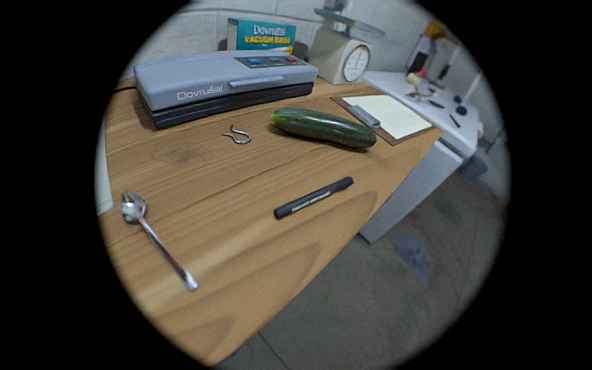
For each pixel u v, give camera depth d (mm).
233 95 332
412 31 1218
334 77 575
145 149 240
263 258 186
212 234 190
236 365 648
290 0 539
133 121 271
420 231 1399
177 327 127
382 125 464
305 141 342
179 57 313
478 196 1990
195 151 261
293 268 187
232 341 133
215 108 319
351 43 509
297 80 416
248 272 174
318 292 946
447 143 662
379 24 923
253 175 258
